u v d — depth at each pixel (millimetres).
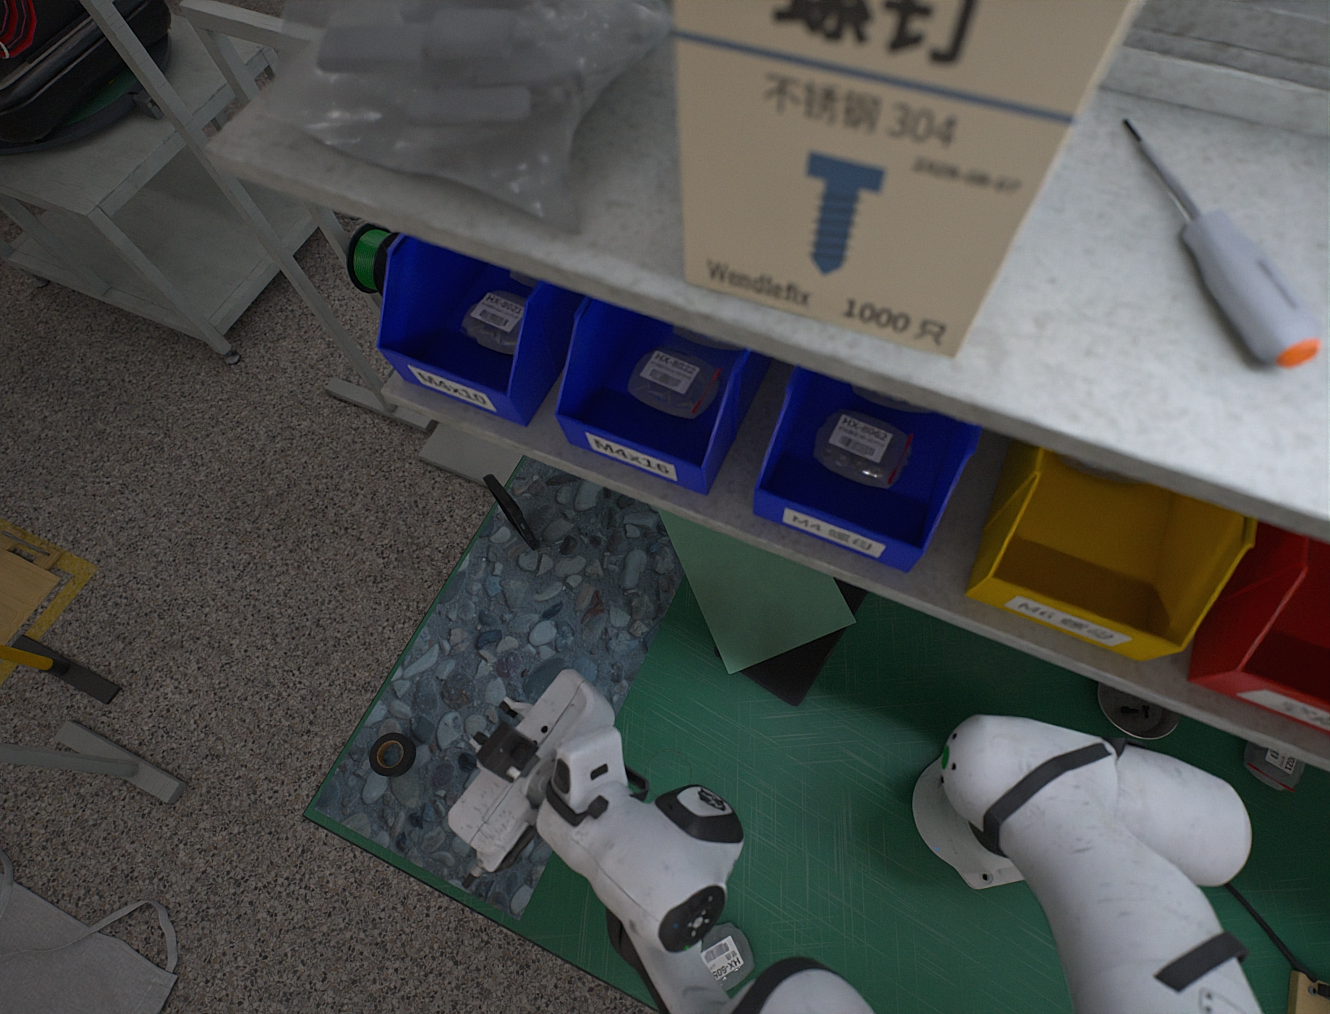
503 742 663
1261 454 351
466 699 1036
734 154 322
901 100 272
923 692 1017
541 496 1169
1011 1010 857
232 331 2349
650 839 620
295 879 1660
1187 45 487
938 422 685
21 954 1614
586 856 633
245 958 1597
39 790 1765
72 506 2097
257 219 1503
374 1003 1552
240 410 2217
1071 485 652
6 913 1651
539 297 633
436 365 736
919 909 905
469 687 1043
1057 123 257
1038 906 901
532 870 940
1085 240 412
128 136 1858
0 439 2206
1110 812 591
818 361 396
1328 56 461
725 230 364
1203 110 452
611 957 896
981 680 1020
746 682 1032
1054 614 570
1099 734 984
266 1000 1562
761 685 1026
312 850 1684
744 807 962
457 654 1064
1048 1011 856
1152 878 506
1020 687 1014
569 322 706
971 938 890
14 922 1642
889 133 285
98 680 1863
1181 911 484
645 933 591
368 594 1947
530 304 623
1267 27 461
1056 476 657
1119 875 513
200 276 2267
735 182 335
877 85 271
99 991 1579
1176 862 587
